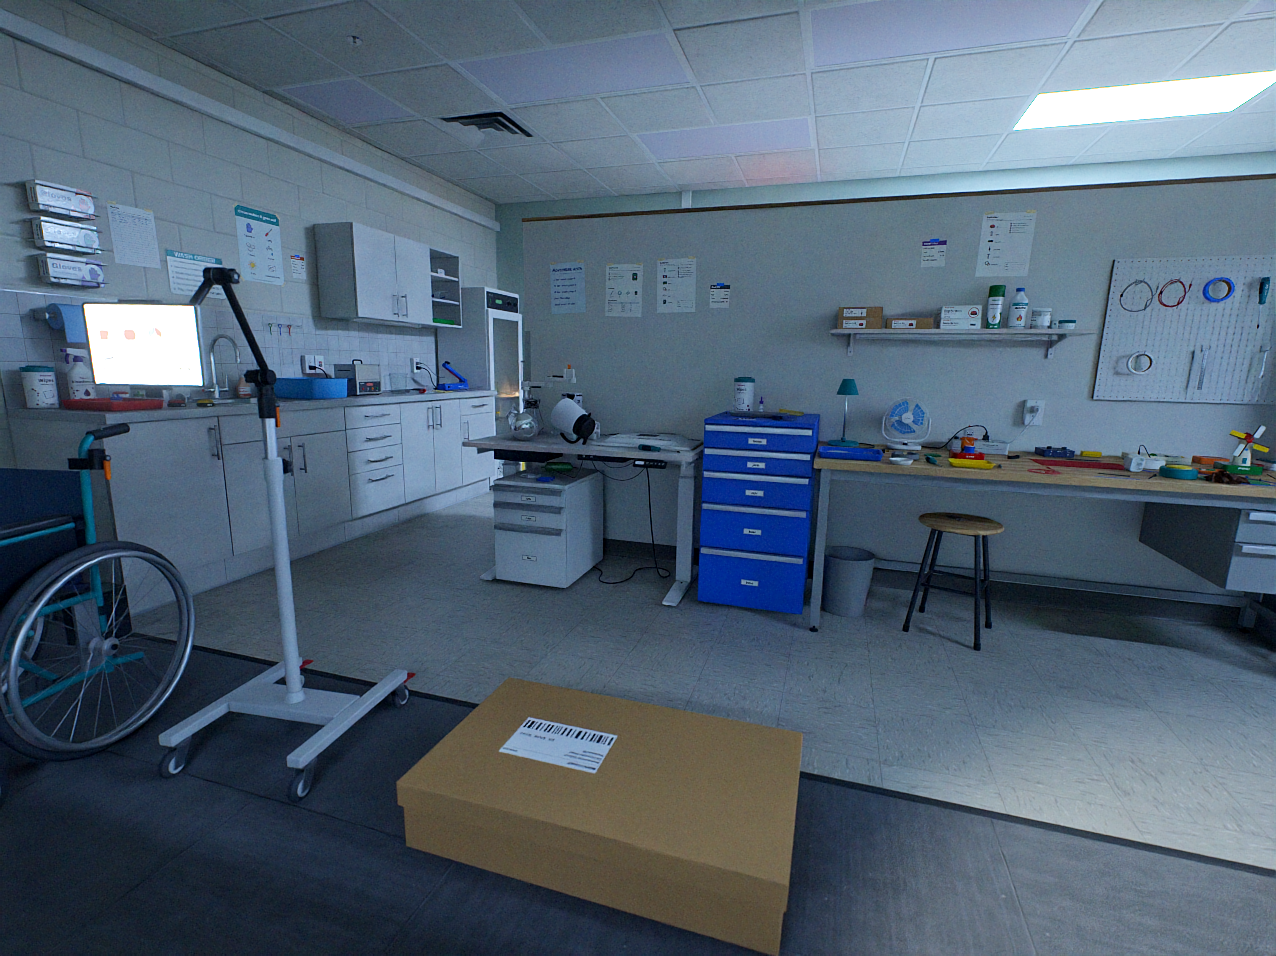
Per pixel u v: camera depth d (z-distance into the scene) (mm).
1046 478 2270
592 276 3436
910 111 3746
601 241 3385
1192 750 1879
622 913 1284
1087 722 2020
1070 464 2532
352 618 2725
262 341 3771
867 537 3228
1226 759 1838
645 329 3396
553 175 5151
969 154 4469
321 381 3658
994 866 1424
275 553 1729
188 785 1643
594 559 3428
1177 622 2852
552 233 3463
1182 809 1623
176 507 2784
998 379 2916
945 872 1404
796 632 2667
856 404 3129
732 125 4040
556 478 3162
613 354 3478
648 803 1359
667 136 4255
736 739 1599
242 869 1376
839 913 1293
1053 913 1303
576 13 2768
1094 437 2838
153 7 2783
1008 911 1306
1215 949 1228
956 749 1862
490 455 5311
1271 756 1857
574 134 4225
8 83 2564
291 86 3579
